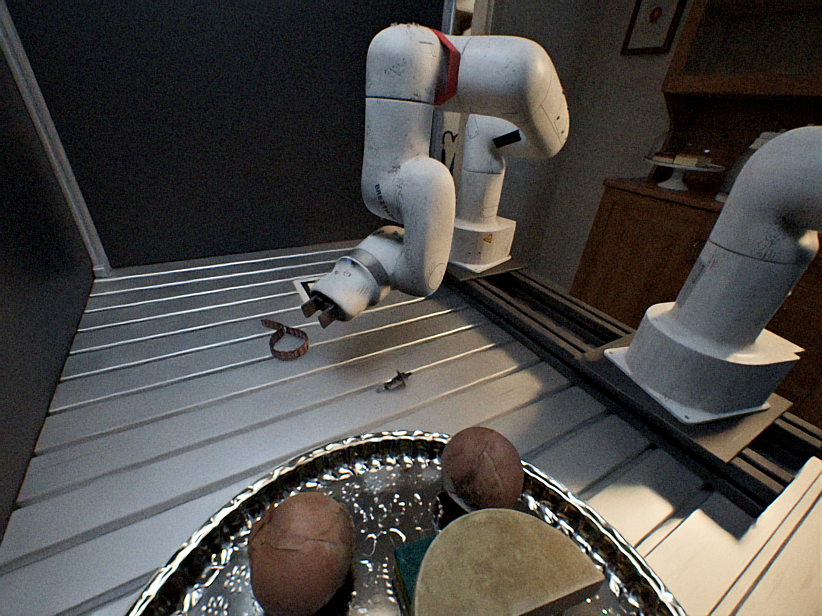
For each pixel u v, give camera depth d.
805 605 0.283
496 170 0.631
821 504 0.361
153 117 0.614
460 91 0.417
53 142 0.555
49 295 0.458
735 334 0.363
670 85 1.489
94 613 0.247
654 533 0.335
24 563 0.276
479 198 0.653
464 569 0.240
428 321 0.605
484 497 0.288
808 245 0.319
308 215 0.830
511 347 0.557
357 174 0.841
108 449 0.356
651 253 1.570
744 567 0.304
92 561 0.274
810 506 0.364
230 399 0.433
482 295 0.624
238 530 0.297
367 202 0.447
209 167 0.688
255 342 0.521
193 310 0.583
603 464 0.383
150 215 0.678
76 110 0.564
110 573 0.268
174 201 0.686
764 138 1.265
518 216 2.349
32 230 0.454
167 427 0.383
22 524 0.292
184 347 0.499
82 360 0.462
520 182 2.212
